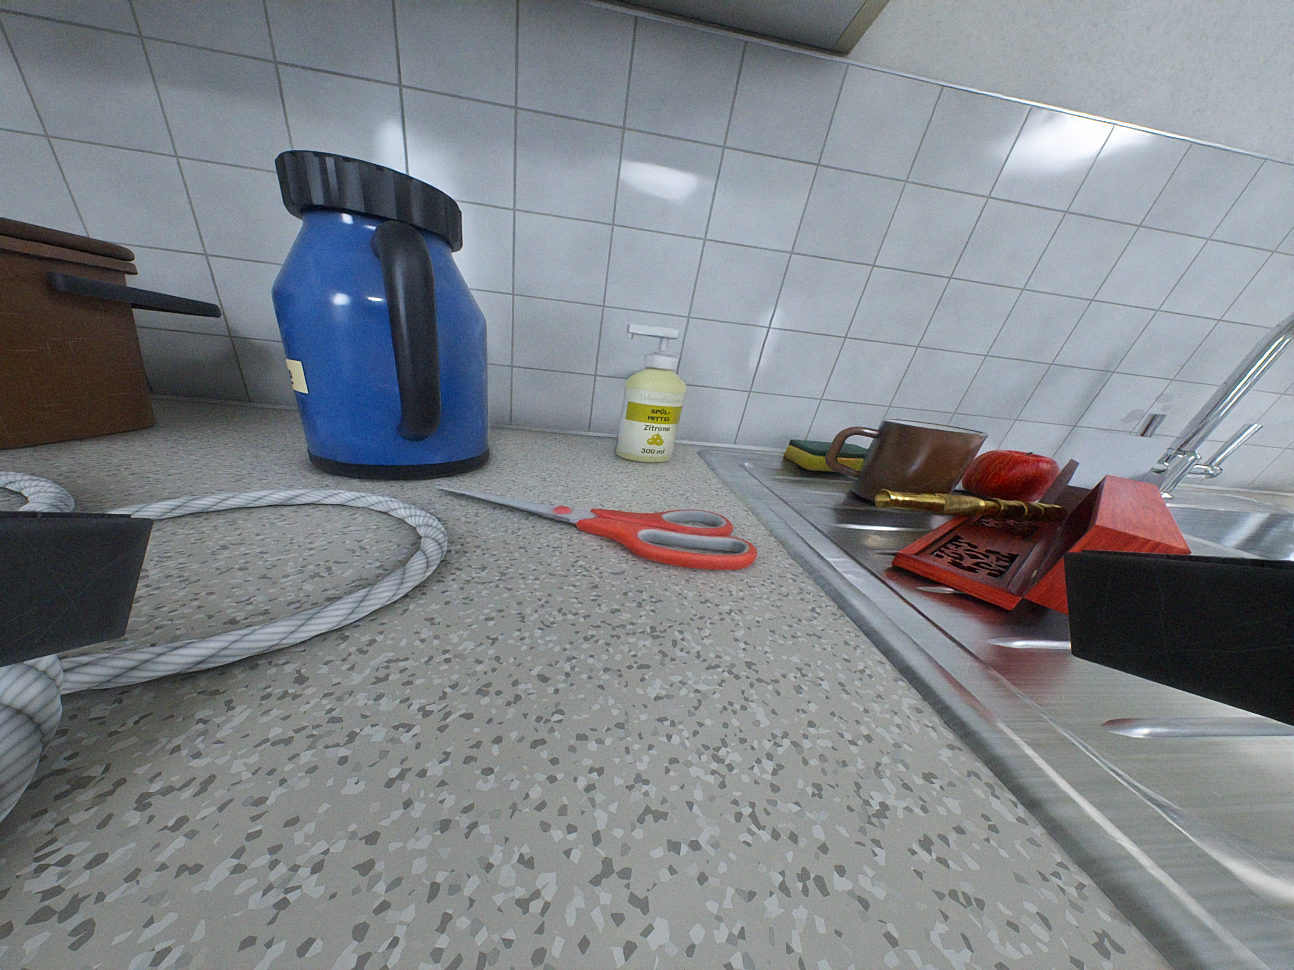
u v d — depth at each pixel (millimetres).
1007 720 127
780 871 83
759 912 76
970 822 97
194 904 69
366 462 267
